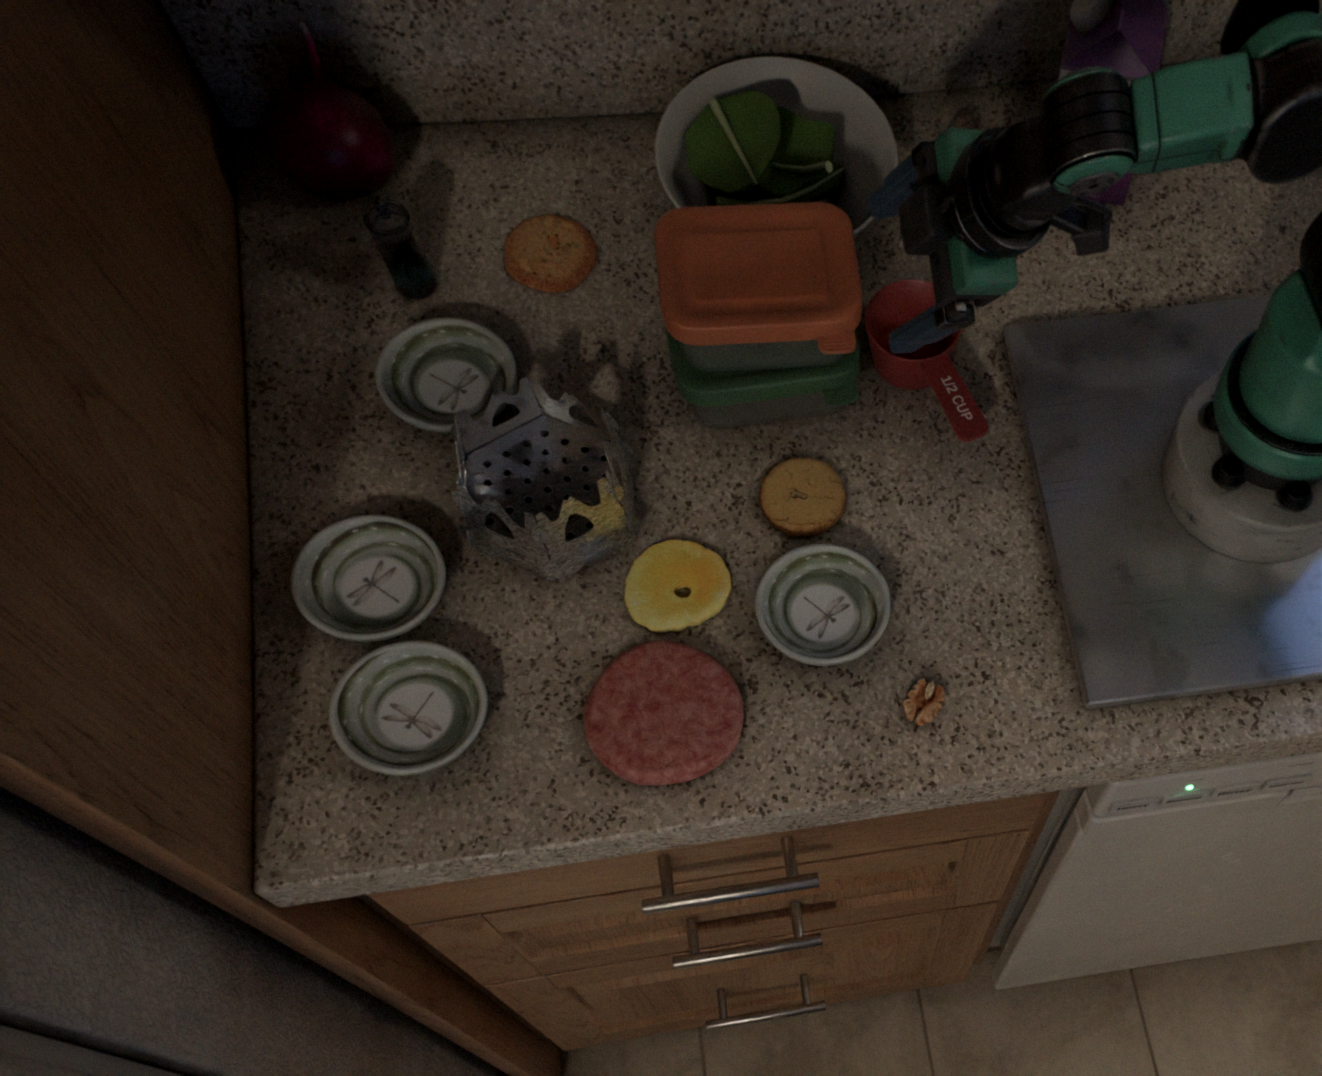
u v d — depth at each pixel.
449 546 0.892
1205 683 0.874
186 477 0.807
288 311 0.954
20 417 0.640
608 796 0.832
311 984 0.971
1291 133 0.608
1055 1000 1.727
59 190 0.724
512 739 0.843
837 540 0.913
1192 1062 1.707
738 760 0.846
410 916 0.982
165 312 0.825
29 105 0.713
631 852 0.850
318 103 0.921
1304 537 0.884
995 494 0.935
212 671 0.793
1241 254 1.026
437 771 0.832
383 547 0.878
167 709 0.729
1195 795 0.955
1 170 0.671
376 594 0.866
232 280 0.949
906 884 1.154
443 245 0.984
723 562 0.895
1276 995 1.747
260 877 0.801
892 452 0.943
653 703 0.839
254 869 0.803
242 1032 0.849
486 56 0.980
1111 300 1.004
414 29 0.955
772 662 0.874
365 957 0.981
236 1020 0.843
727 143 0.981
